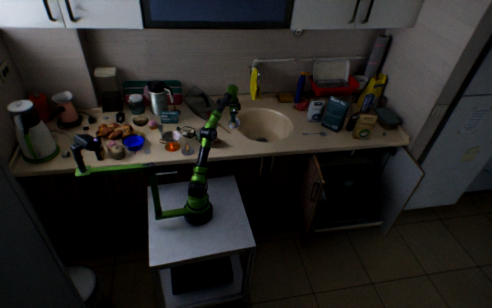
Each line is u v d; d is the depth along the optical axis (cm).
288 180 239.8
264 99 258.1
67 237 231.5
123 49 214.9
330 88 236.4
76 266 186.4
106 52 214.1
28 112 170.4
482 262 260.9
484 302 236.0
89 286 178.3
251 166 222.0
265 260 247.0
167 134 202.8
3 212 86.3
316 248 258.5
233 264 226.2
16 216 92.6
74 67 204.6
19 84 200.3
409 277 246.1
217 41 223.5
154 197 165.0
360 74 265.9
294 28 200.4
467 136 236.1
